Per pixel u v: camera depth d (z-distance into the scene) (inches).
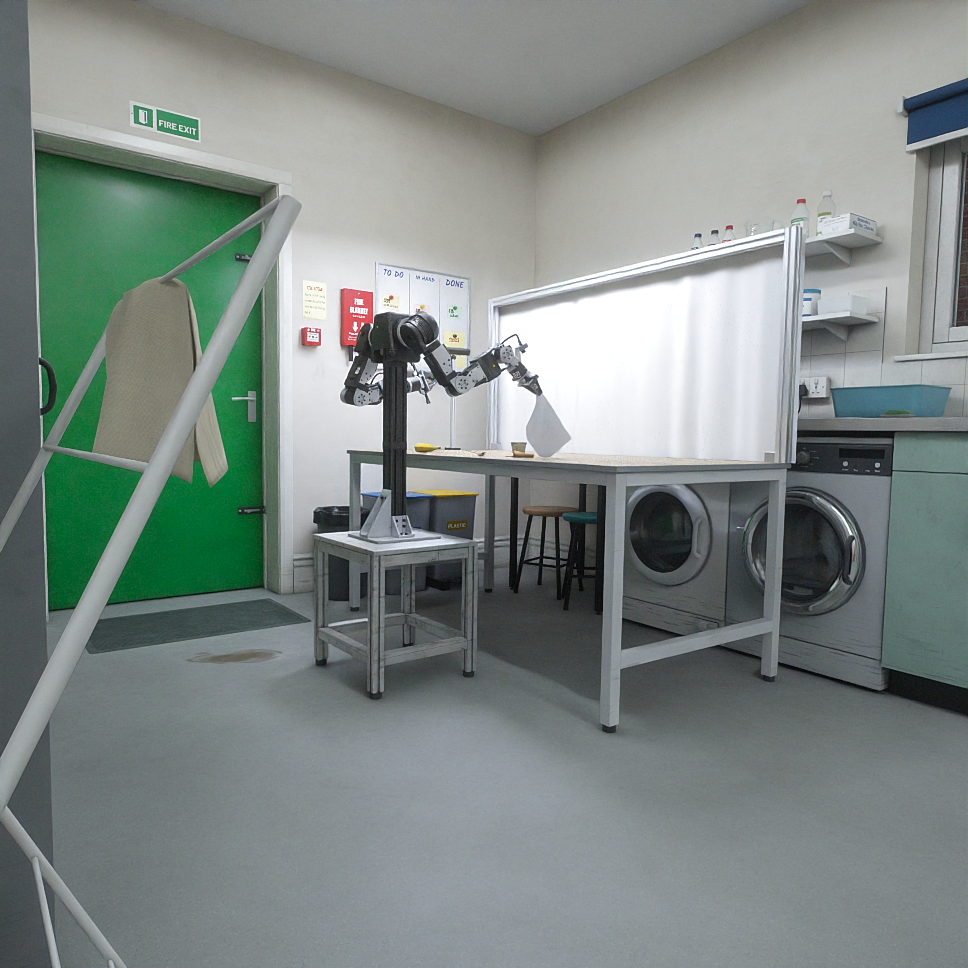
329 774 70.19
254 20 129.98
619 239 158.08
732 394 105.55
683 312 111.21
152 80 127.12
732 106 134.68
